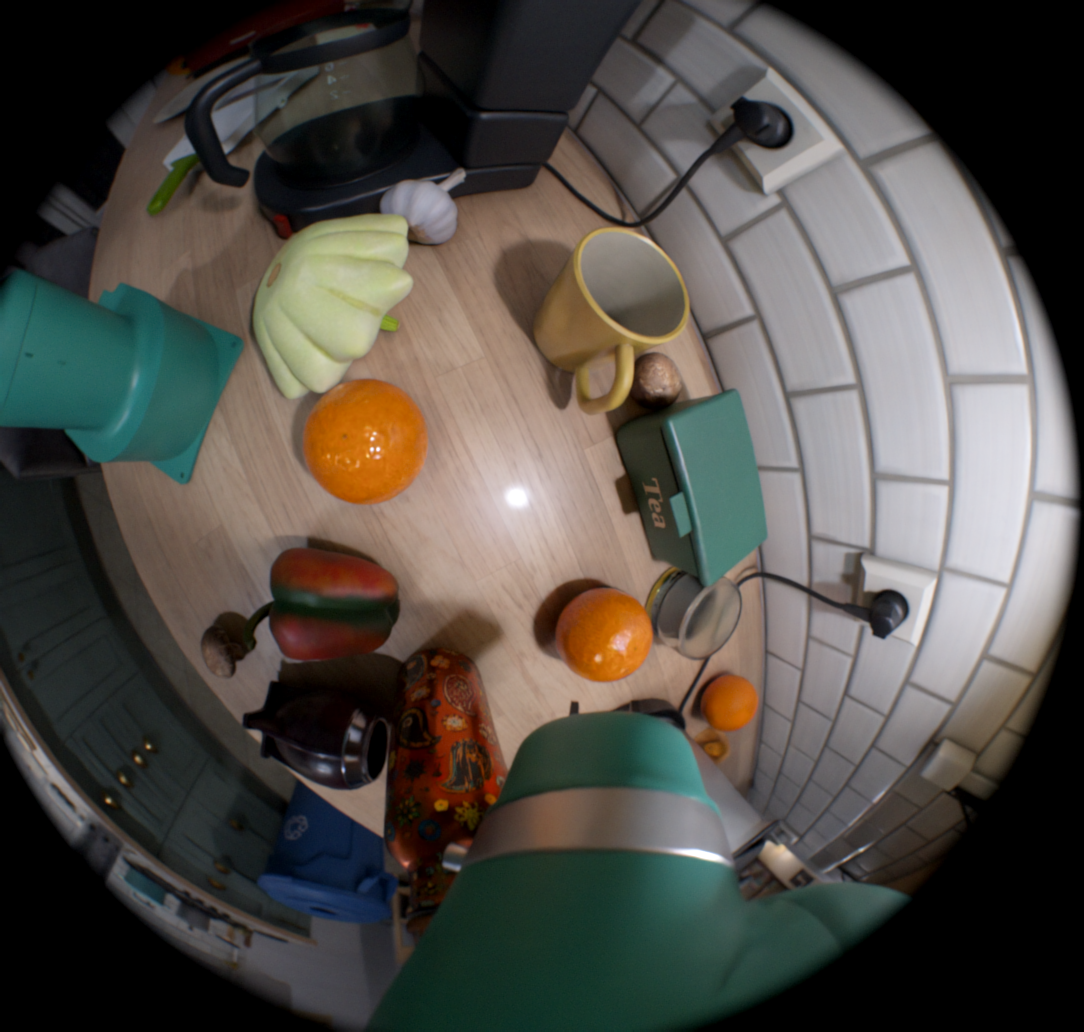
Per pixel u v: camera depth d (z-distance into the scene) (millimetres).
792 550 276
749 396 257
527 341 236
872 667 181
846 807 181
